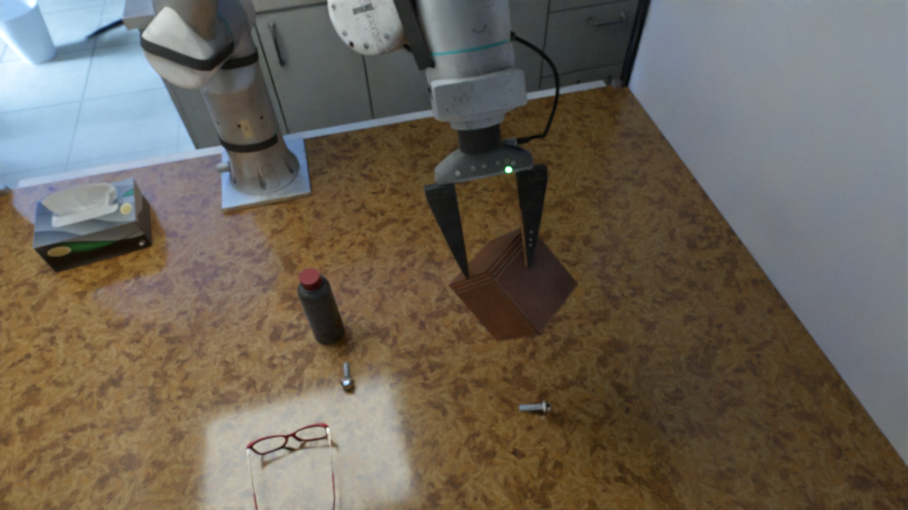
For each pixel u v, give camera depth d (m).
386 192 1.302
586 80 2.258
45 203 1.133
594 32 2.098
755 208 1.129
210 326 1.092
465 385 1.005
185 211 1.279
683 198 1.270
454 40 0.584
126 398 1.005
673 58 1.296
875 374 0.928
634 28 1.401
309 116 2.068
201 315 1.108
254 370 1.033
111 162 2.606
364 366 1.033
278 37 1.818
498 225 1.233
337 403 0.990
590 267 1.158
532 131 1.421
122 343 1.073
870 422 0.950
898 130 0.805
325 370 1.029
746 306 1.093
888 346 0.893
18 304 1.133
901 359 0.876
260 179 1.268
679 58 1.274
